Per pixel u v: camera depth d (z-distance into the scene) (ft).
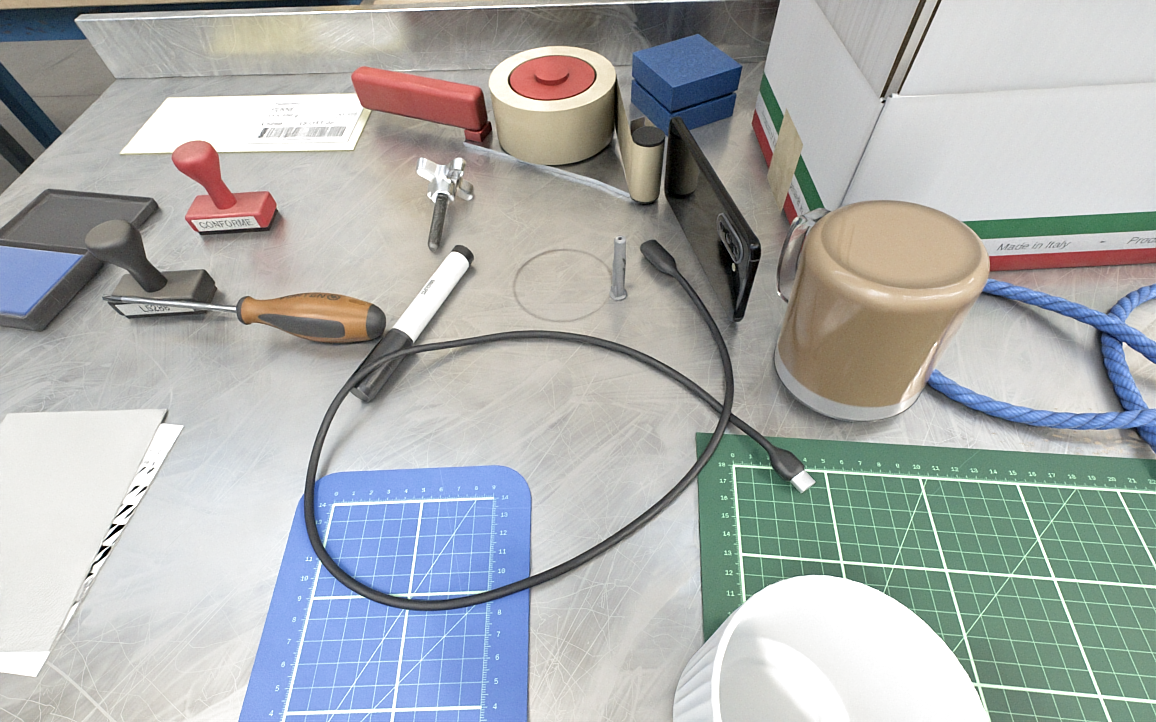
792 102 1.316
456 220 1.469
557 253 1.378
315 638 0.882
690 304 1.261
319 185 1.587
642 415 1.100
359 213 1.505
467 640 0.870
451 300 1.303
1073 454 1.010
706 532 0.950
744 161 1.557
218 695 0.850
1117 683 0.797
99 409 1.171
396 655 0.862
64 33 2.501
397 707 0.821
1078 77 0.904
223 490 1.049
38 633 0.908
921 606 0.867
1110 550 0.902
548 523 0.982
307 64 1.939
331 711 0.823
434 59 1.905
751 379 1.136
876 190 1.077
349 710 0.822
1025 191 1.088
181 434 1.125
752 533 0.946
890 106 0.938
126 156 1.720
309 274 1.377
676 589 0.908
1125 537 0.913
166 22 1.846
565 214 1.462
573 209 1.473
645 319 1.242
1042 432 1.038
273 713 0.825
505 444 1.077
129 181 1.642
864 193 1.082
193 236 1.483
